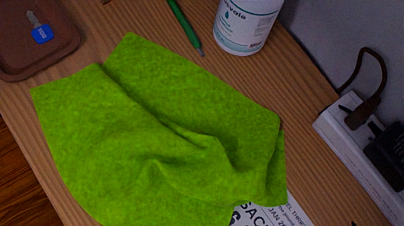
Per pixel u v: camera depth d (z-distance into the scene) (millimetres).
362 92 511
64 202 494
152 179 486
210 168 482
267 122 504
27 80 534
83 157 499
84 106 513
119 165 500
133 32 550
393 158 437
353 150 473
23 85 532
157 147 484
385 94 477
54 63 540
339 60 519
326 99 525
